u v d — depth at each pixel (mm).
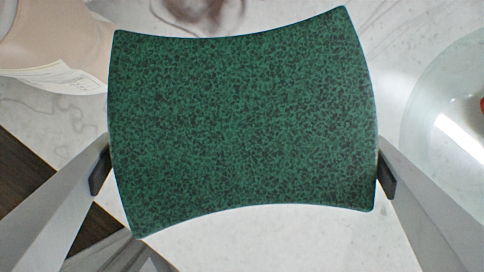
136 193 137
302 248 350
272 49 141
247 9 346
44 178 1260
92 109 347
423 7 347
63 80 264
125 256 660
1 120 346
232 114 139
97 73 276
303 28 142
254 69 141
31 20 200
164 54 141
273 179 138
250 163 138
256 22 346
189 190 137
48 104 346
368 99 140
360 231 350
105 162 141
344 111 140
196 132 139
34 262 98
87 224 1264
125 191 137
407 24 347
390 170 137
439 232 102
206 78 140
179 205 137
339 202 138
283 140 139
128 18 345
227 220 349
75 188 121
